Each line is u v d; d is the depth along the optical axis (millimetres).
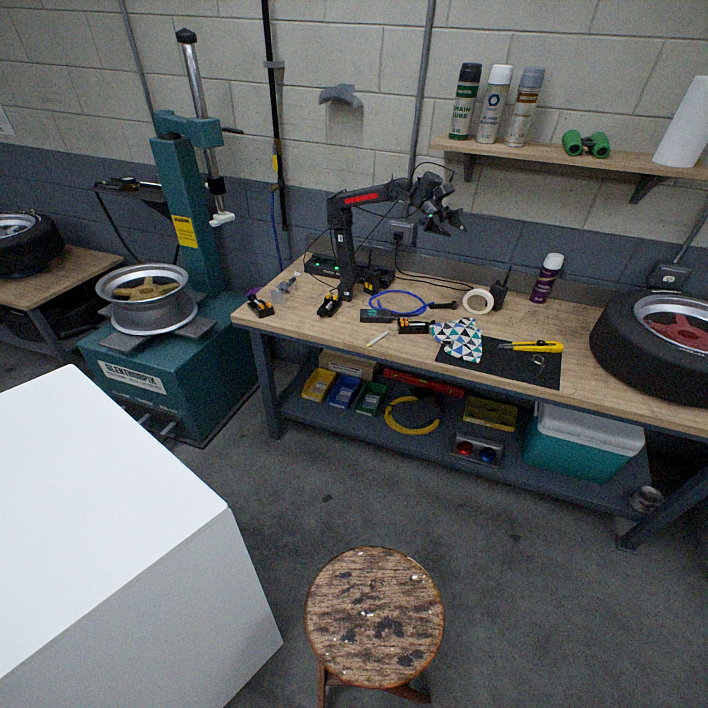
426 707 1389
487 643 1537
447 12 1302
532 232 1661
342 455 2168
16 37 1848
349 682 967
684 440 2088
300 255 2122
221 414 2259
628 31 1197
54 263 2437
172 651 870
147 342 1924
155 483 767
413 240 1844
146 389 1967
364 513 1921
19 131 2200
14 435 841
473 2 1267
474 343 1510
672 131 1214
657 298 1460
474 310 1666
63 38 1778
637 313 1374
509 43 1302
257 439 2231
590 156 1311
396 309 1682
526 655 1512
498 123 1356
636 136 1350
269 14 1466
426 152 1595
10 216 2316
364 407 2143
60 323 2422
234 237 2189
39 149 2237
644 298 1449
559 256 1611
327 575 1145
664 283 1563
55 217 2559
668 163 1248
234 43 1566
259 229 2100
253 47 1553
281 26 1478
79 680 674
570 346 1528
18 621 589
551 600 1658
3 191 2560
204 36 1585
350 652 1008
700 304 1449
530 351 1491
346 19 1401
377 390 2222
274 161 1719
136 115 1905
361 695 1407
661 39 1186
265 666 1461
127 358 1838
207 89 1716
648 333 1283
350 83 1525
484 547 1816
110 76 1821
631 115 1319
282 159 1810
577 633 1572
